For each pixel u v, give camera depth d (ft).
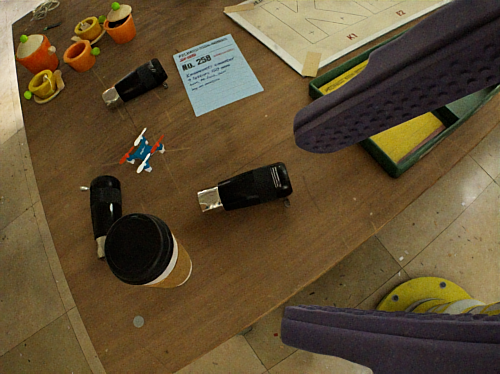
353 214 1.178
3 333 3.655
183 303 1.108
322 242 1.148
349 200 1.203
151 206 1.289
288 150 1.325
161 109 1.507
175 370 1.009
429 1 1.663
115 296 1.143
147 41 1.768
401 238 3.678
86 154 1.452
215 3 1.856
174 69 1.620
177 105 1.504
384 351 0.179
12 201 4.609
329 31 1.596
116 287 1.158
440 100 0.236
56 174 1.427
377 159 1.237
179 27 1.786
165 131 1.444
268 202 1.238
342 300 3.468
